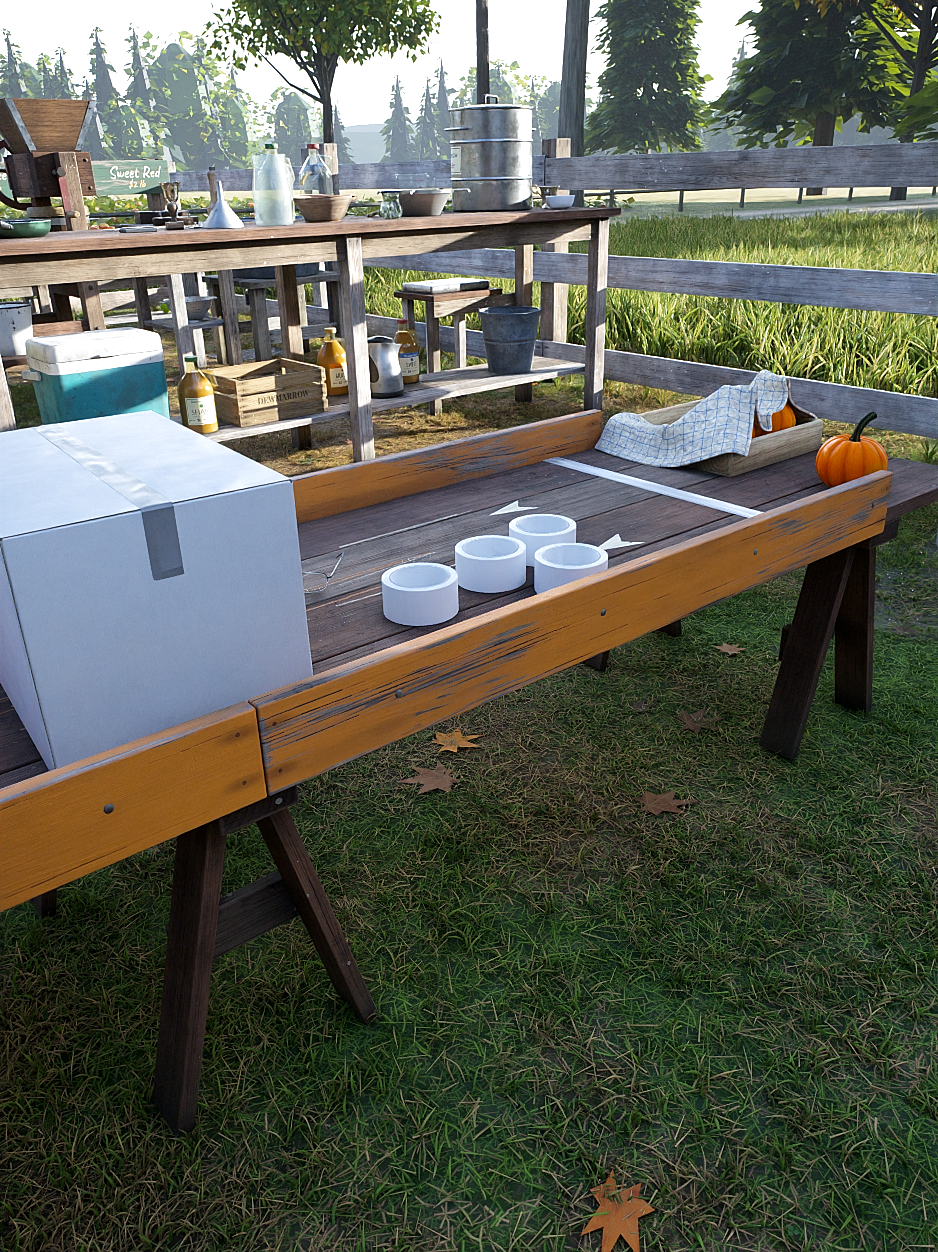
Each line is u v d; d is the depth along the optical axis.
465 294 4.283
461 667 1.068
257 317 5.333
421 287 4.271
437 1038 1.219
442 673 1.053
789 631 1.769
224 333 5.762
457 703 1.083
